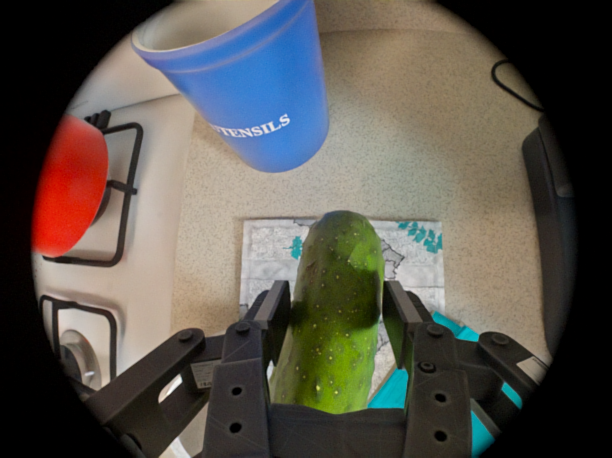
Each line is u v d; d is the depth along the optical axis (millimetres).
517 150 221
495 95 233
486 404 63
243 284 247
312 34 139
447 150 234
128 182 299
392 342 96
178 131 315
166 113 325
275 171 256
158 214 301
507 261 210
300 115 186
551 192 177
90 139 252
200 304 257
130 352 282
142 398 54
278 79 143
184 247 270
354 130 254
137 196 312
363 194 243
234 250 258
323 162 255
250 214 261
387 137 247
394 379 206
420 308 94
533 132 191
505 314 204
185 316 258
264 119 171
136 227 305
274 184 261
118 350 285
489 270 212
